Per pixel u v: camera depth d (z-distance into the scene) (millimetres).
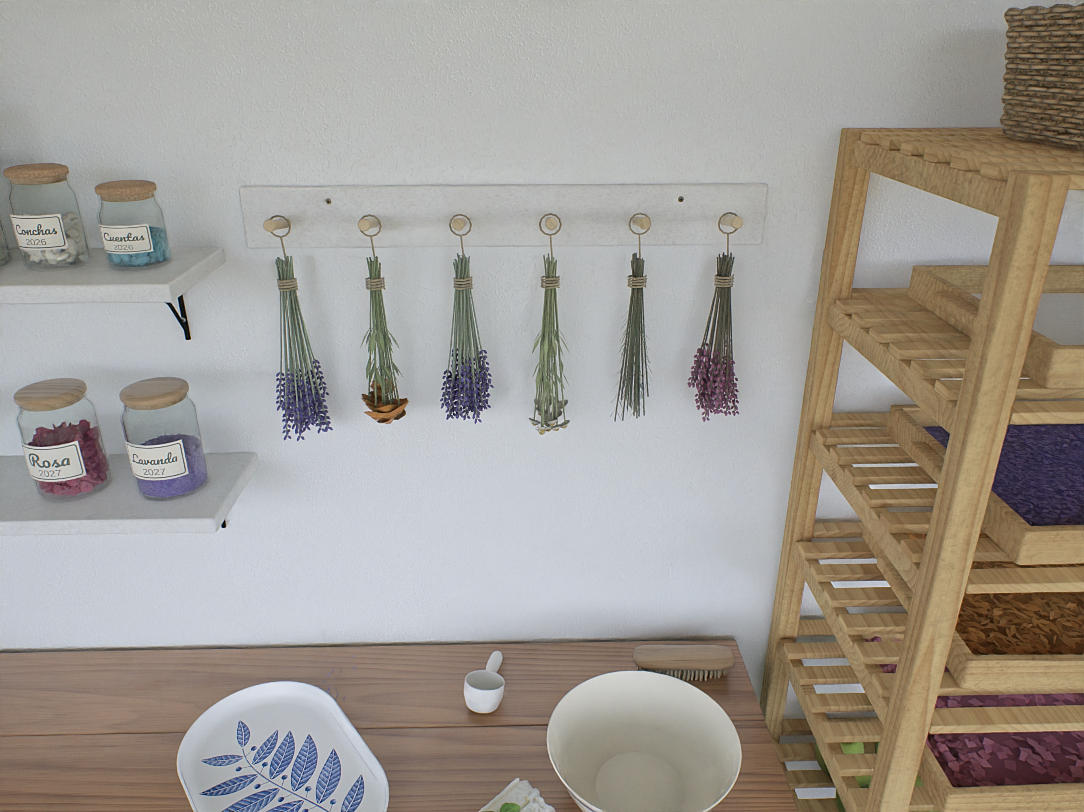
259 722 1184
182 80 1000
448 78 1006
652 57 1002
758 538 1297
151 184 957
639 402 1124
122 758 1134
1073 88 783
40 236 943
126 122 1018
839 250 1059
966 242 1107
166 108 1012
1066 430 1102
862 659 991
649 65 1006
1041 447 1055
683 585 1331
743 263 1112
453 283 1113
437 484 1242
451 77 1006
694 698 1125
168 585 1305
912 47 1005
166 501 1077
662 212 1063
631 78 1011
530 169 1053
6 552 1272
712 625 1366
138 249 955
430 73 1003
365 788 1078
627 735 1144
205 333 1134
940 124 1043
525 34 988
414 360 1158
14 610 1318
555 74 1007
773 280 1123
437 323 1136
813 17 988
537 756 1136
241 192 1039
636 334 1093
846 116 1036
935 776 1011
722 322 1089
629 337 1111
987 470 755
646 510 1270
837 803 1244
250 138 1029
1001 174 700
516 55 997
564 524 1277
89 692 1251
